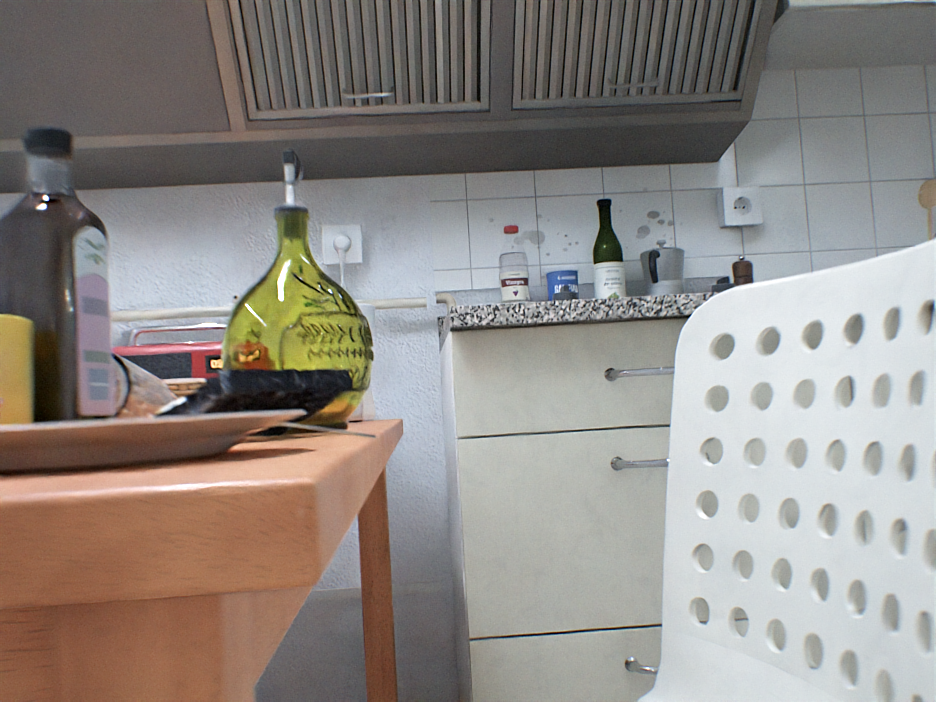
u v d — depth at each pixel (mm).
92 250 702
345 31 1559
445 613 1826
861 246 1926
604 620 1268
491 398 1282
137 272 1841
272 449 456
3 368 583
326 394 691
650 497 1285
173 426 344
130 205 1850
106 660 264
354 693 1804
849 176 1936
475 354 1285
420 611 1823
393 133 1684
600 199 1825
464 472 1272
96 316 700
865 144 1943
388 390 1852
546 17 1568
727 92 1691
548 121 1694
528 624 1262
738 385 803
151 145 1659
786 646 703
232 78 1588
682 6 1580
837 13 1662
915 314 614
